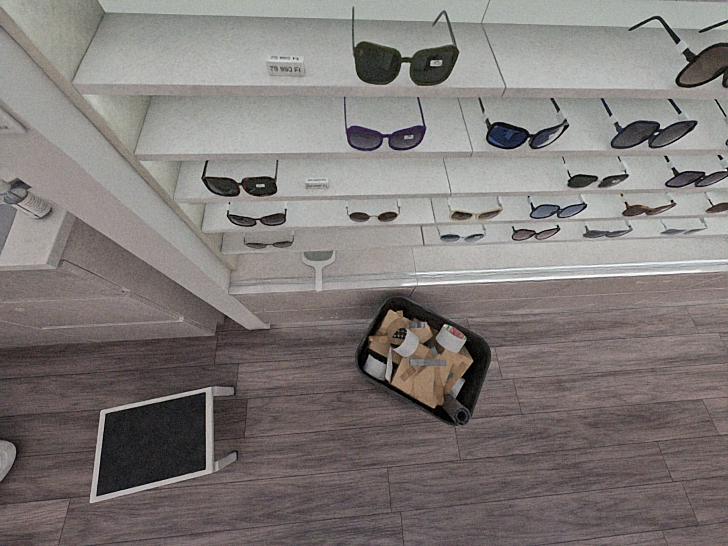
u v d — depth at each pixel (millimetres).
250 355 1359
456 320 1483
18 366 1285
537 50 462
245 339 1386
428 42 453
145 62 398
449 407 827
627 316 1546
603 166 701
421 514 1161
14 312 834
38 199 565
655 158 722
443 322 990
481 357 974
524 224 914
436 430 1282
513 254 1027
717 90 450
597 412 1349
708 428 1350
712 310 1588
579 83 435
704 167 719
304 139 520
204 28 435
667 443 1315
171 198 595
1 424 1198
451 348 914
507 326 1486
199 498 1141
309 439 1240
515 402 1346
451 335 909
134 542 1079
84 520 1095
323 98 564
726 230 951
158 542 1083
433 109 570
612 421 1338
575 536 1162
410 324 990
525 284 1043
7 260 549
